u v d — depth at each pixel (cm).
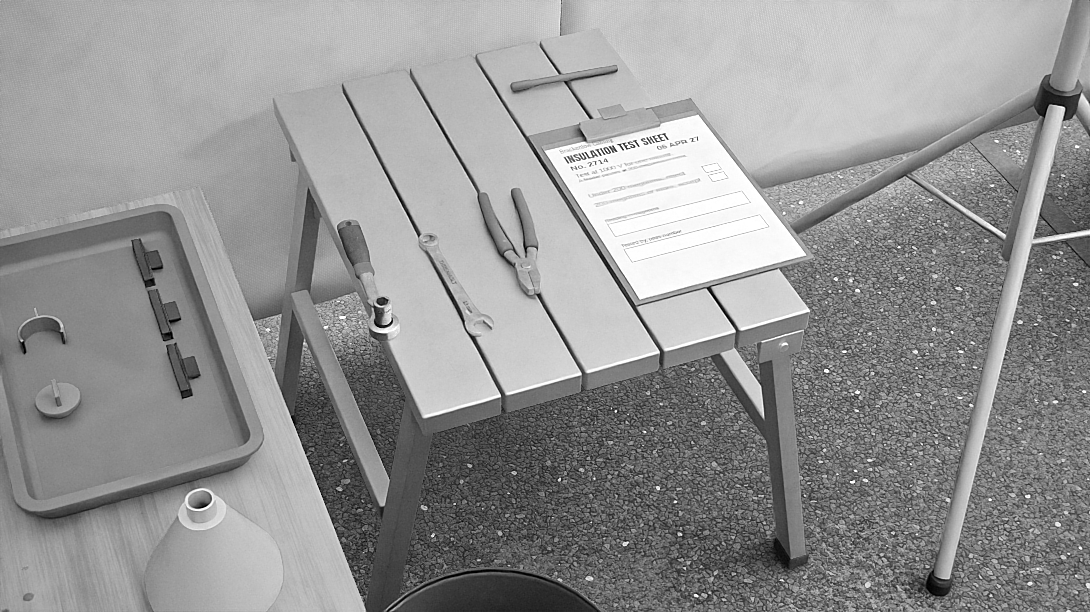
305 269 217.1
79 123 209.3
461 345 177.1
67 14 198.7
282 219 230.7
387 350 178.4
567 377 174.0
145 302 148.7
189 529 120.0
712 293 184.5
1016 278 209.0
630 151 201.7
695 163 200.1
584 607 181.5
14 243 150.5
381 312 175.3
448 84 212.0
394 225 191.5
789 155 262.9
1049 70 273.0
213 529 120.3
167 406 139.4
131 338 145.3
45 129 208.4
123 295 149.3
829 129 262.4
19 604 124.8
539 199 195.4
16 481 129.8
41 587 126.0
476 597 186.1
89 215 158.0
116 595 125.6
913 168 232.7
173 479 132.3
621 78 213.6
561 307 181.7
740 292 184.0
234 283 151.3
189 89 211.4
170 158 217.1
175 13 203.7
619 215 192.7
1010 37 264.2
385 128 205.0
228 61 211.0
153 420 138.2
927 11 253.2
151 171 217.4
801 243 189.8
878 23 251.0
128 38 203.6
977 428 211.5
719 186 197.0
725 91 249.0
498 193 196.1
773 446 202.0
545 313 181.0
